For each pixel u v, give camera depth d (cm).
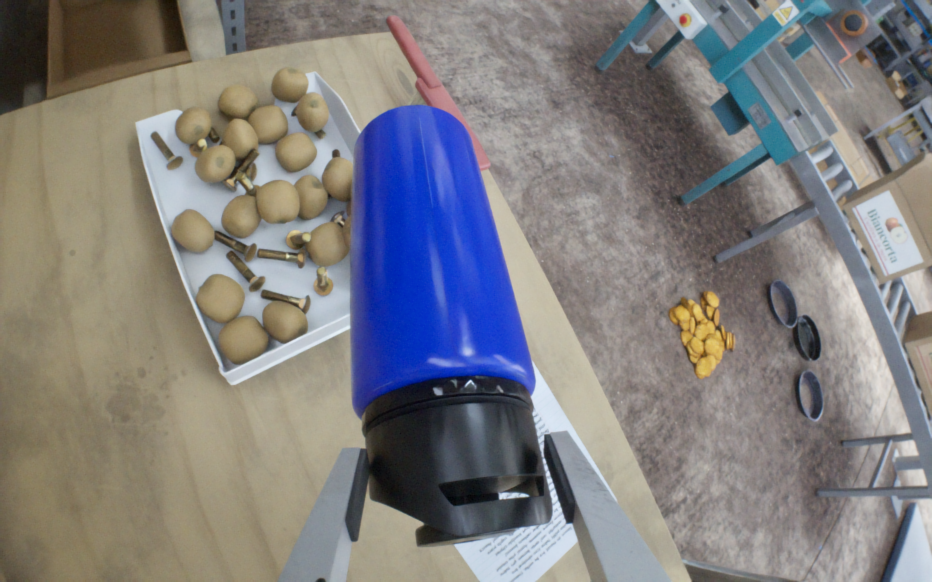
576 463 12.2
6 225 36.1
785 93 158.5
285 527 38.4
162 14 85.1
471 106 184.1
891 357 142.6
